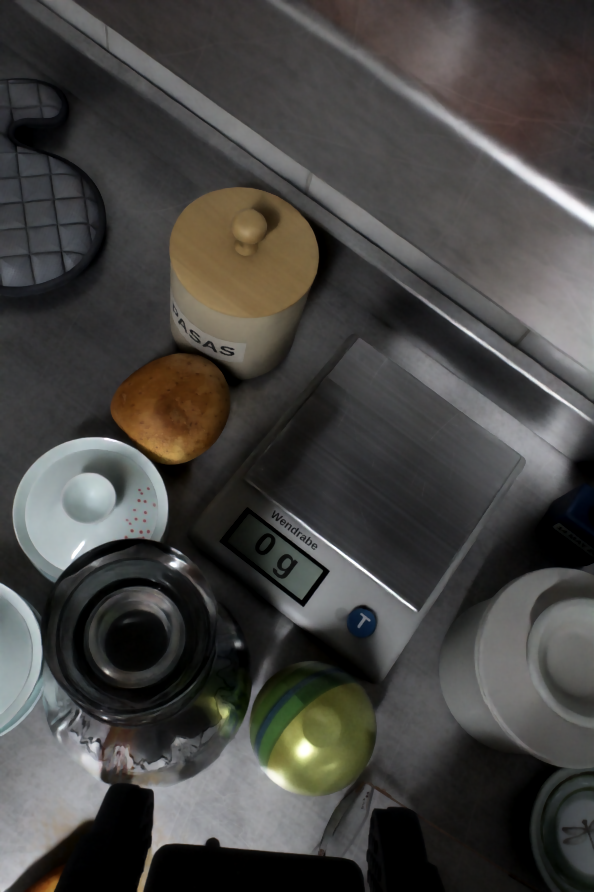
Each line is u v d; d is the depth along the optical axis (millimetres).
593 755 467
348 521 563
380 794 533
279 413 615
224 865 114
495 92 115
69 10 631
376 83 115
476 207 122
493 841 533
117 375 605
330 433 584
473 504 582
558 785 538
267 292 522
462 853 528
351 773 468
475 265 132
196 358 566
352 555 555
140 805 178
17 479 567
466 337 600
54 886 450
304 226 546
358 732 467
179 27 132
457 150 115
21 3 636
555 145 113
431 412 602
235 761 526
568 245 116
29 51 675
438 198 125
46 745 513
